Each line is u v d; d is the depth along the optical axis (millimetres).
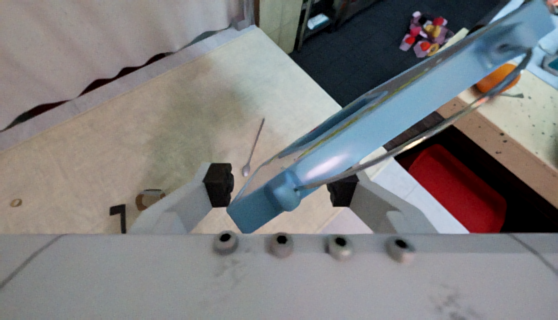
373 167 579
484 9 2167
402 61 1752
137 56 603
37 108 717
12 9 397
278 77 666
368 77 1643
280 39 1428
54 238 52
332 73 1621
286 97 640
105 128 544
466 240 50
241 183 525
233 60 674
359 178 83
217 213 492
